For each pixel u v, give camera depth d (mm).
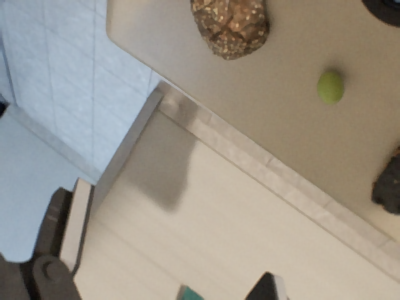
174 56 772
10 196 3143
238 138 2120
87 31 2194
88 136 3039
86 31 2198
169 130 2149
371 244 2092
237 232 2010
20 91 3170
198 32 698
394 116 592
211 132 2175
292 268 1987
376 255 2074
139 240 1919
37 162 3279
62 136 3299
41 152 3315
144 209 1976
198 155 2124
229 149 2157
